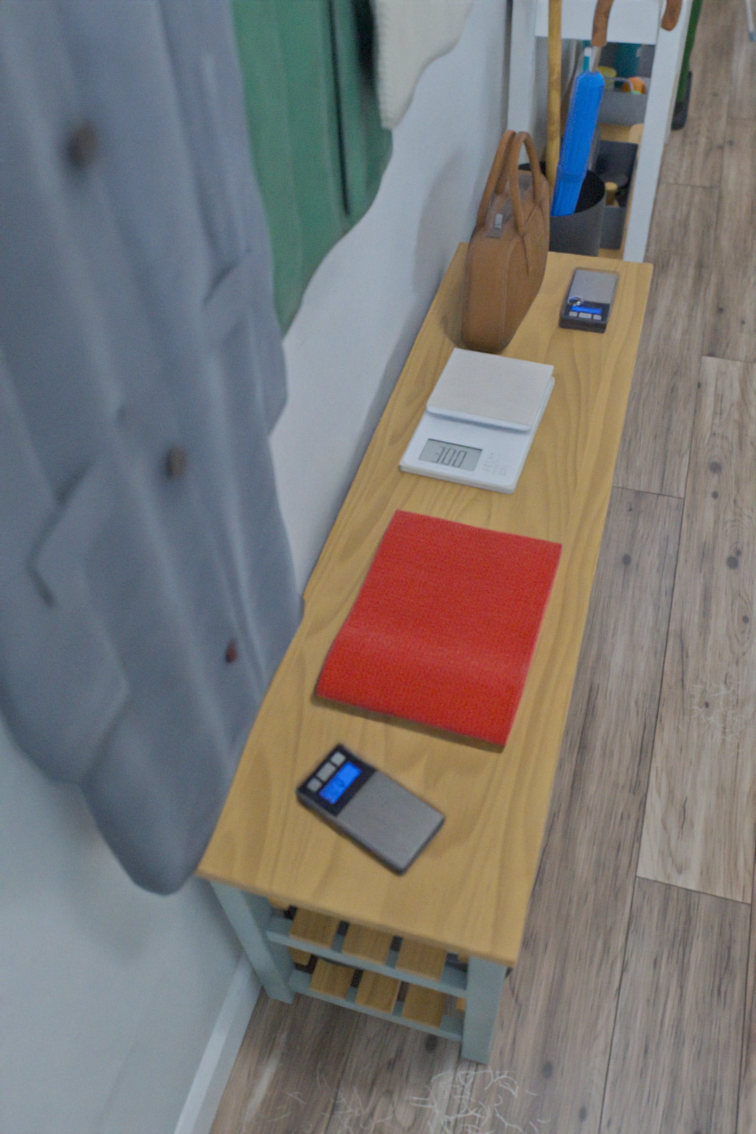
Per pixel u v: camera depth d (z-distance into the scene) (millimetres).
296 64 656
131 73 421
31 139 361
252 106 604
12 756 593
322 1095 1146
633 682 1510
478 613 993
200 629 643
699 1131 1093
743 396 1947
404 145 1185
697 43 3157
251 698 750
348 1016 1206
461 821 873
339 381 1112
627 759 1422
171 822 662
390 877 842
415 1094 1141
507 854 849
